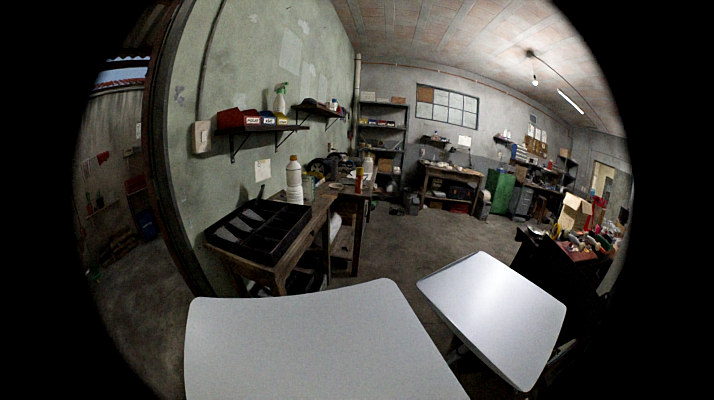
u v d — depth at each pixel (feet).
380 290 0.865
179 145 1.245
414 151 10.583
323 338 0.595
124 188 3.154
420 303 3.906
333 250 5.074
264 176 3.101
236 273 1.977
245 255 1.587
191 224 1.546
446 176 8.819
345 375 0.444
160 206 1.410
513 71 5.090
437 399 0.295
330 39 4.652
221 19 0.963
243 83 1.978
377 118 10.307
